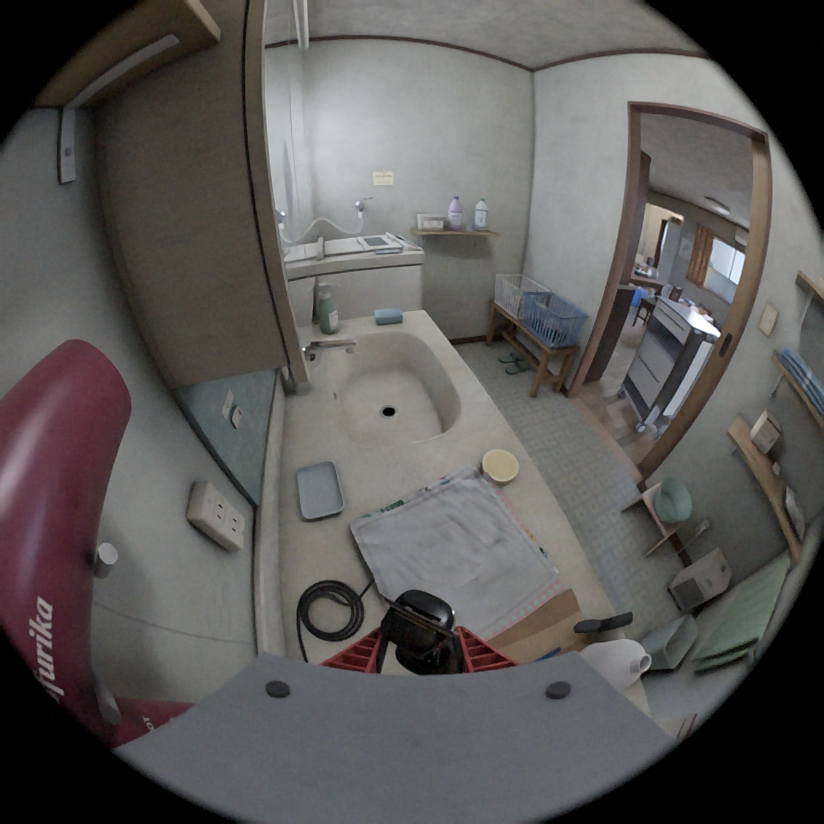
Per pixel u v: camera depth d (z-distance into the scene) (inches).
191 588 6.59
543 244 65.92
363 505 18.26
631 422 60.30
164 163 4.23
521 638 10.26
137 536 5.10
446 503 17.96
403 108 44.40
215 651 5.84
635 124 22.70
